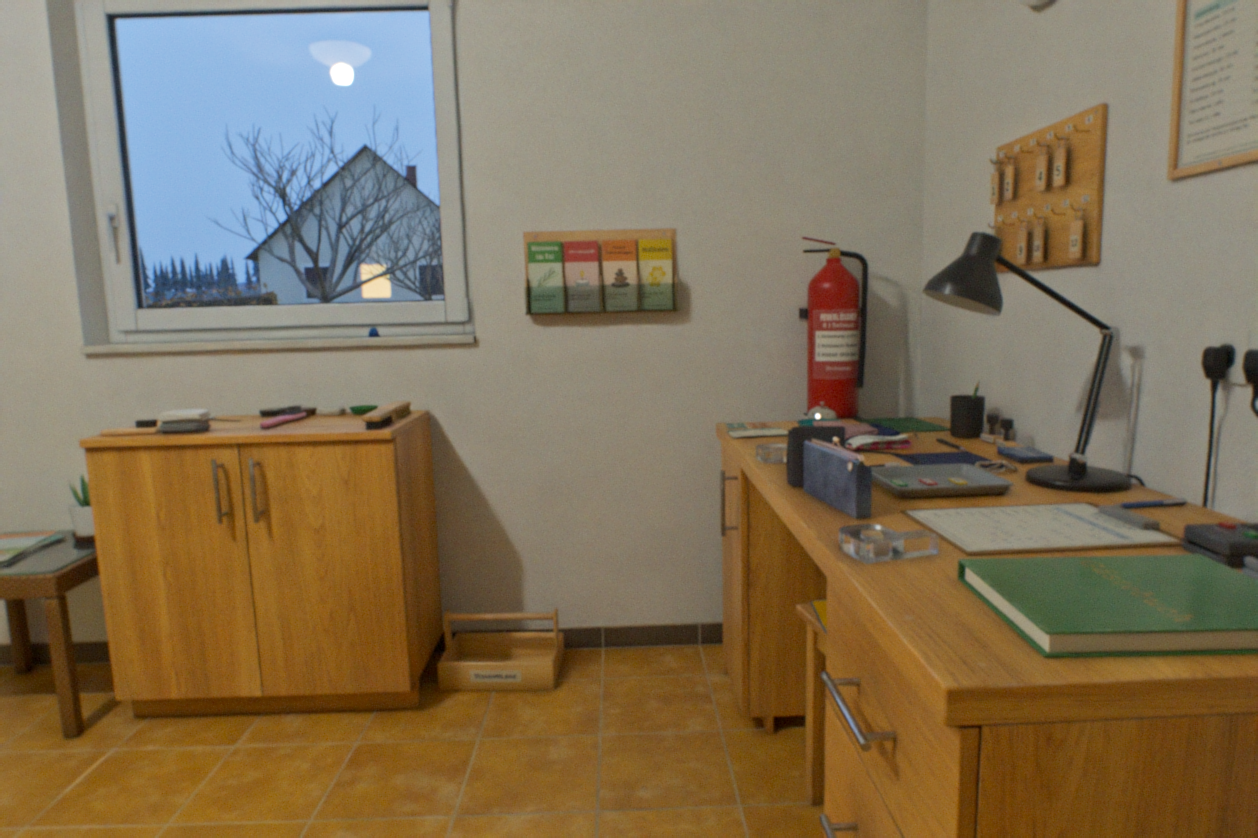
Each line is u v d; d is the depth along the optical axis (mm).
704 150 2359
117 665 2096
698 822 1683
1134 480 1445
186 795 1817
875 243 2408
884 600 891
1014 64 1830
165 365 2409
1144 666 714
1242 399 1186
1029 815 706
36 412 2419
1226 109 1194
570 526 2508
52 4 2286
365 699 2193
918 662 748
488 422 2456
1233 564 954
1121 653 735
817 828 1652
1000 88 1900
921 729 786
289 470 2035
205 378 2417
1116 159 1469
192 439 2002
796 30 2318
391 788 1830
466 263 2506
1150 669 707
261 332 2521
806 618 1652
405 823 1702
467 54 2306
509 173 2355
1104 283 1518
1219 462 1236
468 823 1698
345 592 2083
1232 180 1192
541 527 2506
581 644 2556
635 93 2332
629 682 2324
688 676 2352
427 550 2352
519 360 2432
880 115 2357
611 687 2296
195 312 2486
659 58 2320
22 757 1987
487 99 2324
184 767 1931
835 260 2305
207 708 2187
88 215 2430
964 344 2144
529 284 2372
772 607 1974
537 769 1893
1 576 2008
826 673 1004
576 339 2427
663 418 2467
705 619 2561
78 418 2425
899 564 1011
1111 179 1486
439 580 2495
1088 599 808
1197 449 1283
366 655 2108
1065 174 1610
